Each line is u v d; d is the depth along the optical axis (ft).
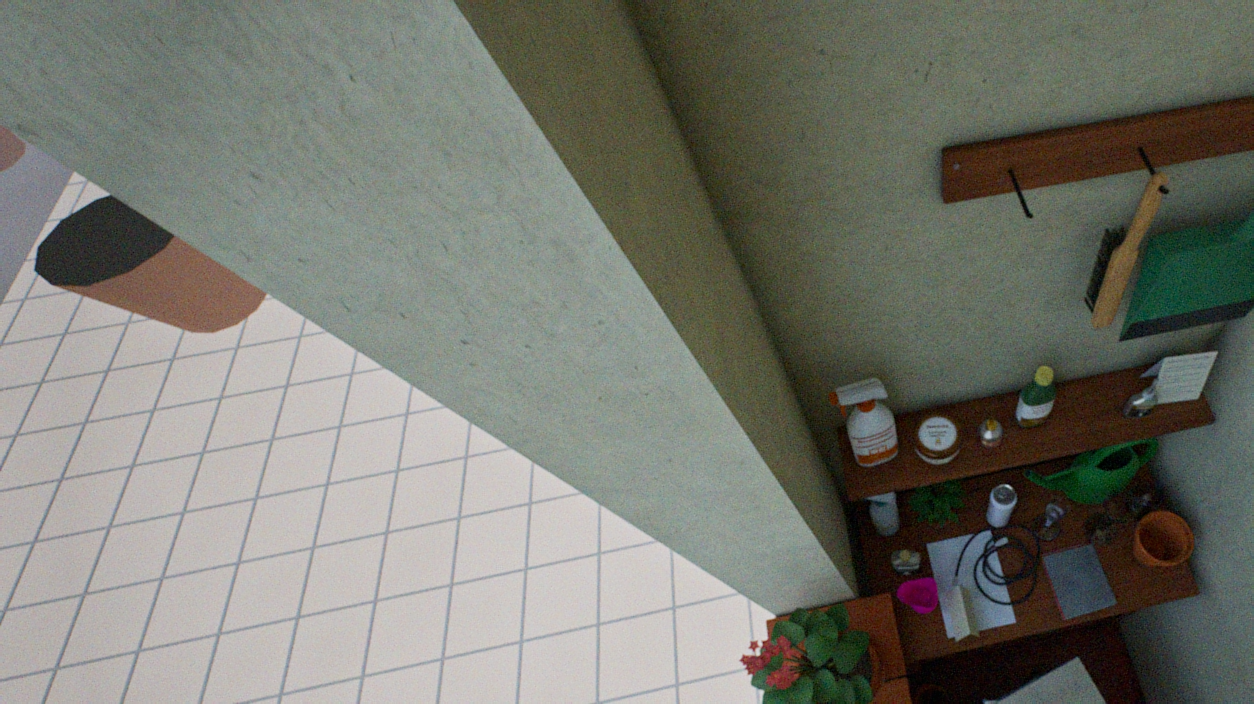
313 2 0.750
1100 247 2.960
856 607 4.569
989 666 7.121
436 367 1.374
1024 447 3.939
